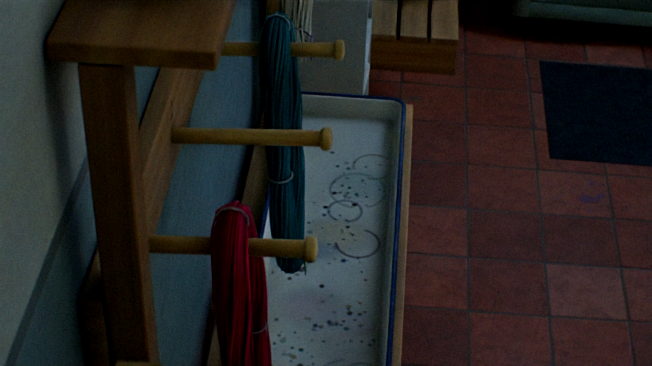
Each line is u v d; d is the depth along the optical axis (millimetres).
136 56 1089
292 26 1804
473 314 3040
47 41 1089
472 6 4277
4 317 1031
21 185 1059
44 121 1117
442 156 3564
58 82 1155
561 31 4118
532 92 3852
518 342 2964
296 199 2019
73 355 1285
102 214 1208
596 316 3040
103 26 1111
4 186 1009
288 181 1863
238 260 1394
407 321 3014
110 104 1124
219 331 1443
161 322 1814
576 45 4091
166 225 1803
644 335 2988
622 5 3966
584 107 3782
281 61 1756
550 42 4099
